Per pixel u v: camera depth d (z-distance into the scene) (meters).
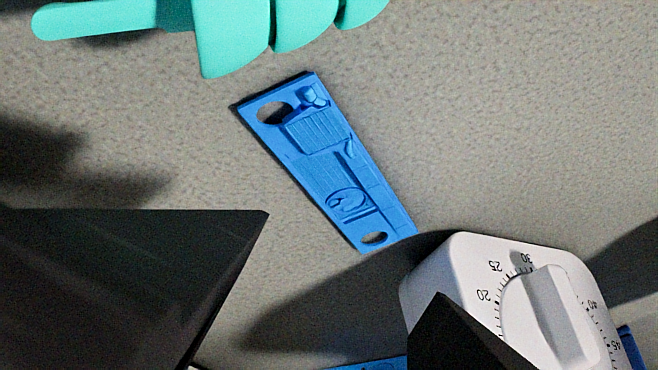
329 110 0.138
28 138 0.133
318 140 0.145
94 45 0.117
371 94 0.143
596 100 0.159
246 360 0.252
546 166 0.180
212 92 0.133
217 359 0.246
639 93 0.160
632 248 0.239
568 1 0.130
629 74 0.153
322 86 0.134
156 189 0.155
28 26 0.110
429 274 0.191
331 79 0.137
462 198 0.185
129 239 0.058
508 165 0.176
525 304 0.190
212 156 0.149
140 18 0.087
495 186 0.183
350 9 0.090
